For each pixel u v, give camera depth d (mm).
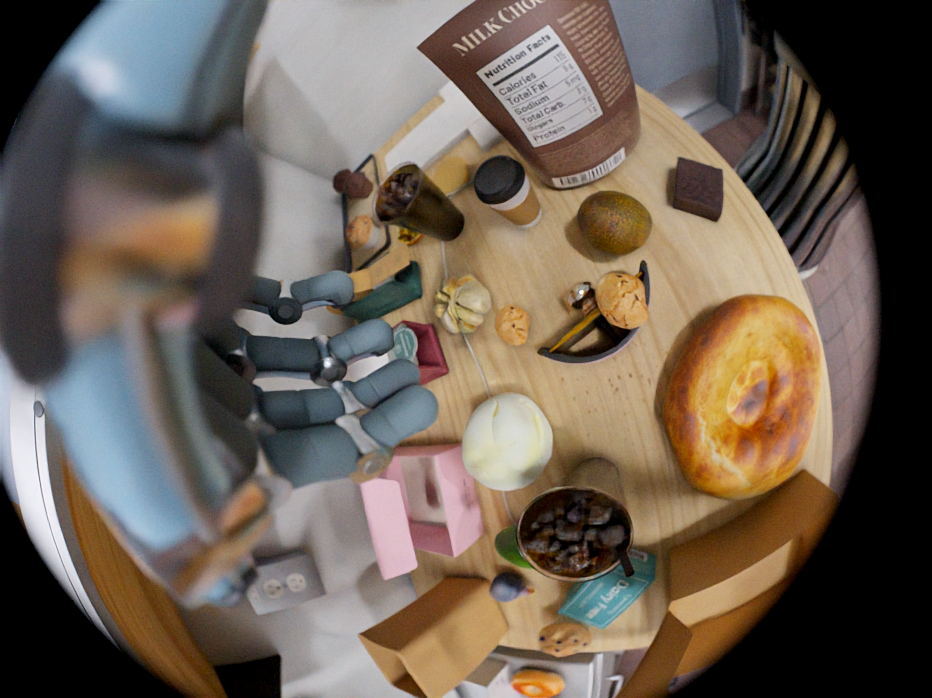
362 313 502
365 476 67
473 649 169
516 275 353
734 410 136
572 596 165
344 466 59
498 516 303
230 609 151
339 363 96
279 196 594
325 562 309
